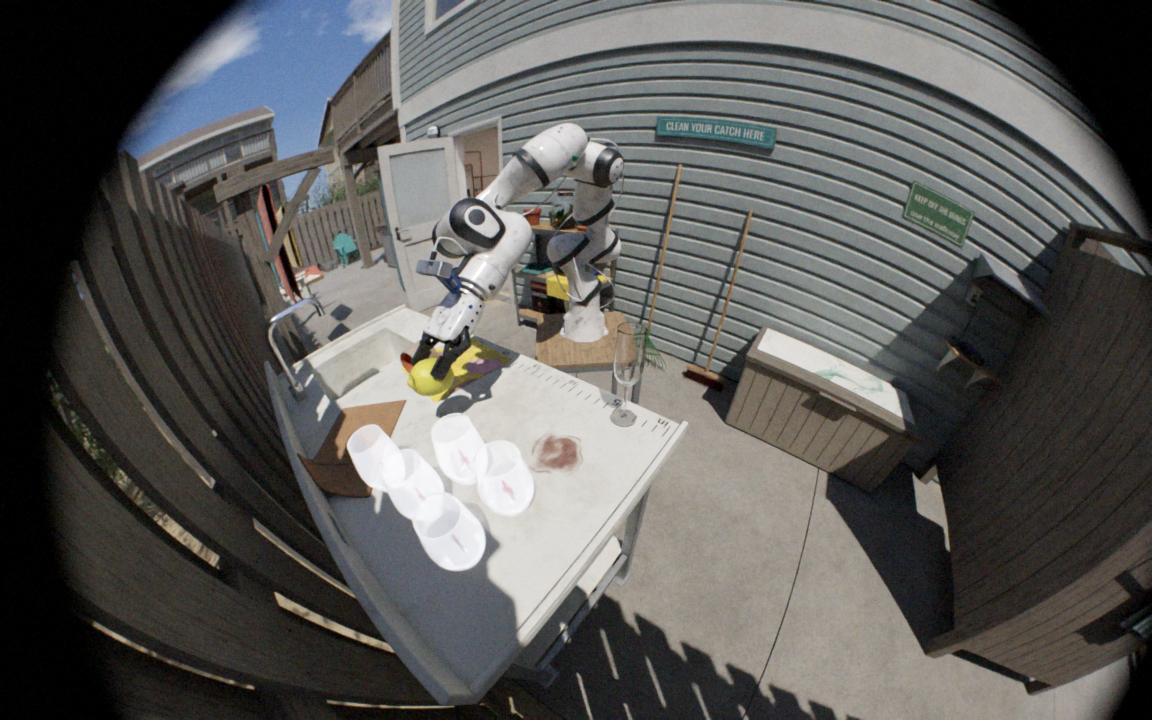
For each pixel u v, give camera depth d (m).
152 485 0.116
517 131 1.970
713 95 1.221
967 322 1.124
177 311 0.280
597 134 1.734
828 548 1.415
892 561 1.325
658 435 0.659
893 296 1.381
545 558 0.456
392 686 0.388
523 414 0.683
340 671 0.289
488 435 0.632
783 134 1.186
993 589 0.692
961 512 1.152
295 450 0.454
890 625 1.067
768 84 1.019
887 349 1.586
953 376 1.341
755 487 1.704
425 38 1.429
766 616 1.182
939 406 1.498
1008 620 0.528
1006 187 0.541
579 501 0.535
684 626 1.164
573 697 0.942
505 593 0.411
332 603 0.455
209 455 0.289
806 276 1.664
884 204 1.110
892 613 1.111
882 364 1.663
